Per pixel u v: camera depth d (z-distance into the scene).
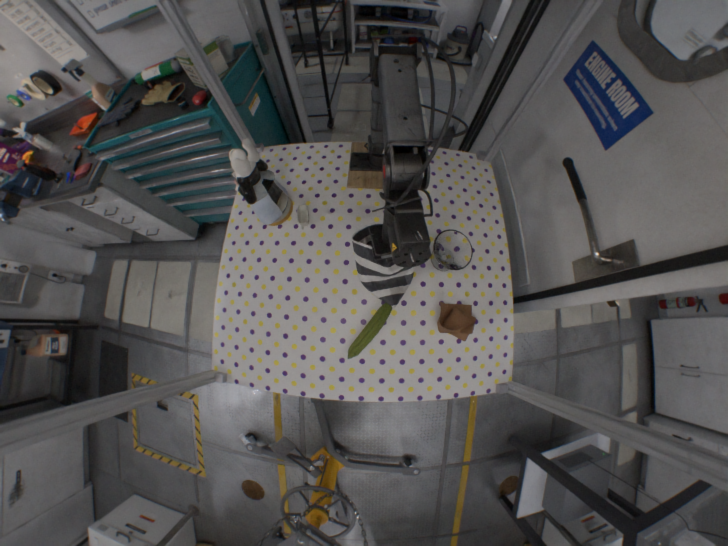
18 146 0.530
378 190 0.694
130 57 0.482
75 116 0.609
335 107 1.726
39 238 0.901
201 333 1.256
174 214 1.089
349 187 0.688
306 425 1.157
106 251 1.364
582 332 1.314
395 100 0.281
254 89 0.686
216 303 0.599
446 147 1.638
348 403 1.203
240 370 0.557
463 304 0.613
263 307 0.603
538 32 0.433
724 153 0.131
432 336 0.598
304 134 1.188
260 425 1.137
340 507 0.933
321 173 0.705
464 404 1.207
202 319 1.278
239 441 1.095
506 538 0.914
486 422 1.174
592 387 1.206
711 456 0.090
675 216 0.211
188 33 0.269
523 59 0.543
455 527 0.960
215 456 1.048
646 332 1.309
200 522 0.883
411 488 1.057
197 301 1.305
